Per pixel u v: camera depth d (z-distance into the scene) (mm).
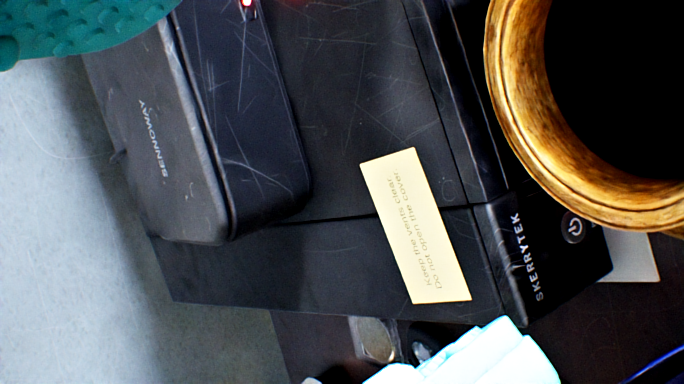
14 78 782
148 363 875
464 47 361
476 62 364
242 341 941
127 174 679
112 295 849
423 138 381
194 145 420
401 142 394
